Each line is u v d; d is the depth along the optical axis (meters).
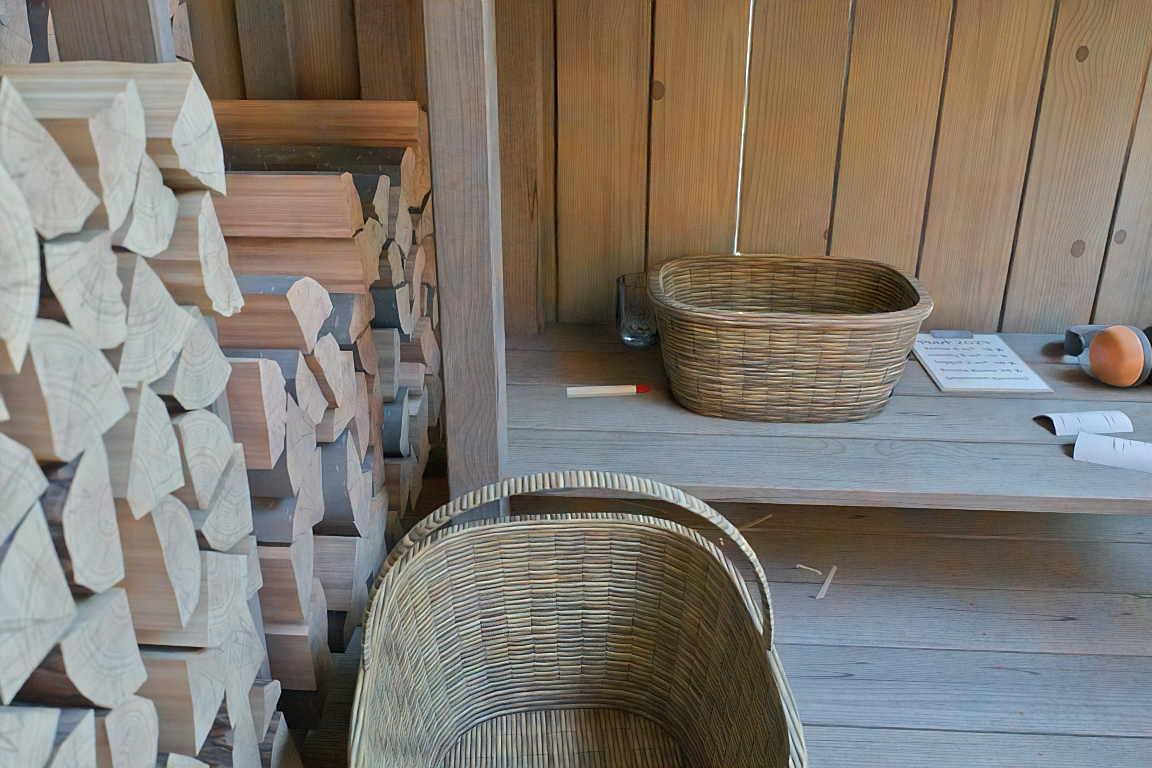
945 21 1.344
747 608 0.879
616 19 1.371
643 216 1.480
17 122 0.465
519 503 1.473
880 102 1.392
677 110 1.415
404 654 0.933
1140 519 1.430
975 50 1.356
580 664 1.060
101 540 0.554
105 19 0.659
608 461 1.127
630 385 1.294
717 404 1.213
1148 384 1.328
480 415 1.051
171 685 0.670
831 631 1.196
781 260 1.357
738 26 1.364
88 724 0.538
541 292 1.476
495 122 0.964
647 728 1.038
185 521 0.671
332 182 0.999
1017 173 1.419
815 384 1.181
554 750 1.009
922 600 1.253
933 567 1.320
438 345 1.586
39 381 0.487
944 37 1.352
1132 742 1.024
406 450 1.309
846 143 1.418
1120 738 1.029
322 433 0.998
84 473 0.532
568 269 1.521
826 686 1.106
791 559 1.338
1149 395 1.295
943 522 1.424
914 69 1.371
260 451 0.816
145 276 0.596
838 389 1.185
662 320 1.209
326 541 1.048
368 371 1.110
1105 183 1.416
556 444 1.165
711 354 1.177
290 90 1.411
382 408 1.184
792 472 1.103
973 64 1.364
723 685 0.937
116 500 0.578
